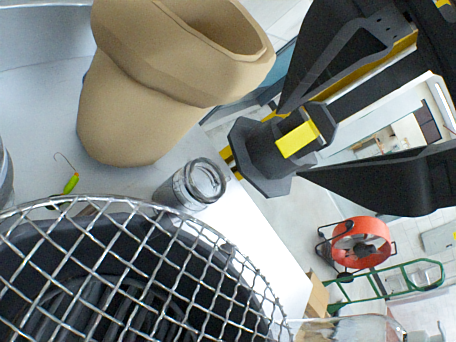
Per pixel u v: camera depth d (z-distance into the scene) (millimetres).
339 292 2248
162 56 115
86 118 189
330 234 2648
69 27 211
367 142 5760
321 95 851
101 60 146
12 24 140
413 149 89
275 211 2019
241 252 159
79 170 226
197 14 238
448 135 4654
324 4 68
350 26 66
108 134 194
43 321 104
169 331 169
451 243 2275
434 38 50
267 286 162
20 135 181
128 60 119
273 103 2881
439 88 3653
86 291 138
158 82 133
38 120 203
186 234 159
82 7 199
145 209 271
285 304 370
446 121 4426
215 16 242
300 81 100
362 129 3051
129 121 183
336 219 2975
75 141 233
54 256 107
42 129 204
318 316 1094
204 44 124
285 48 998
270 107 2925
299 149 453
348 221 2072
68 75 251
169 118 191
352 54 96
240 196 412
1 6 113
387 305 3281
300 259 1981
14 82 187
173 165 333
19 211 71
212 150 410
